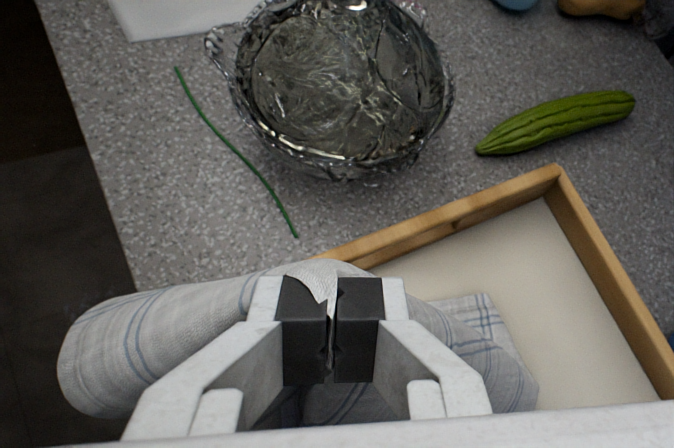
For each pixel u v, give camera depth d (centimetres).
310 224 36.9
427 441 6.2
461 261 36.1
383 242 30.4
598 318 37.5
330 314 9.5
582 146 47.8
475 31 49.7
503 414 7.0
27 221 110.0
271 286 9.7
